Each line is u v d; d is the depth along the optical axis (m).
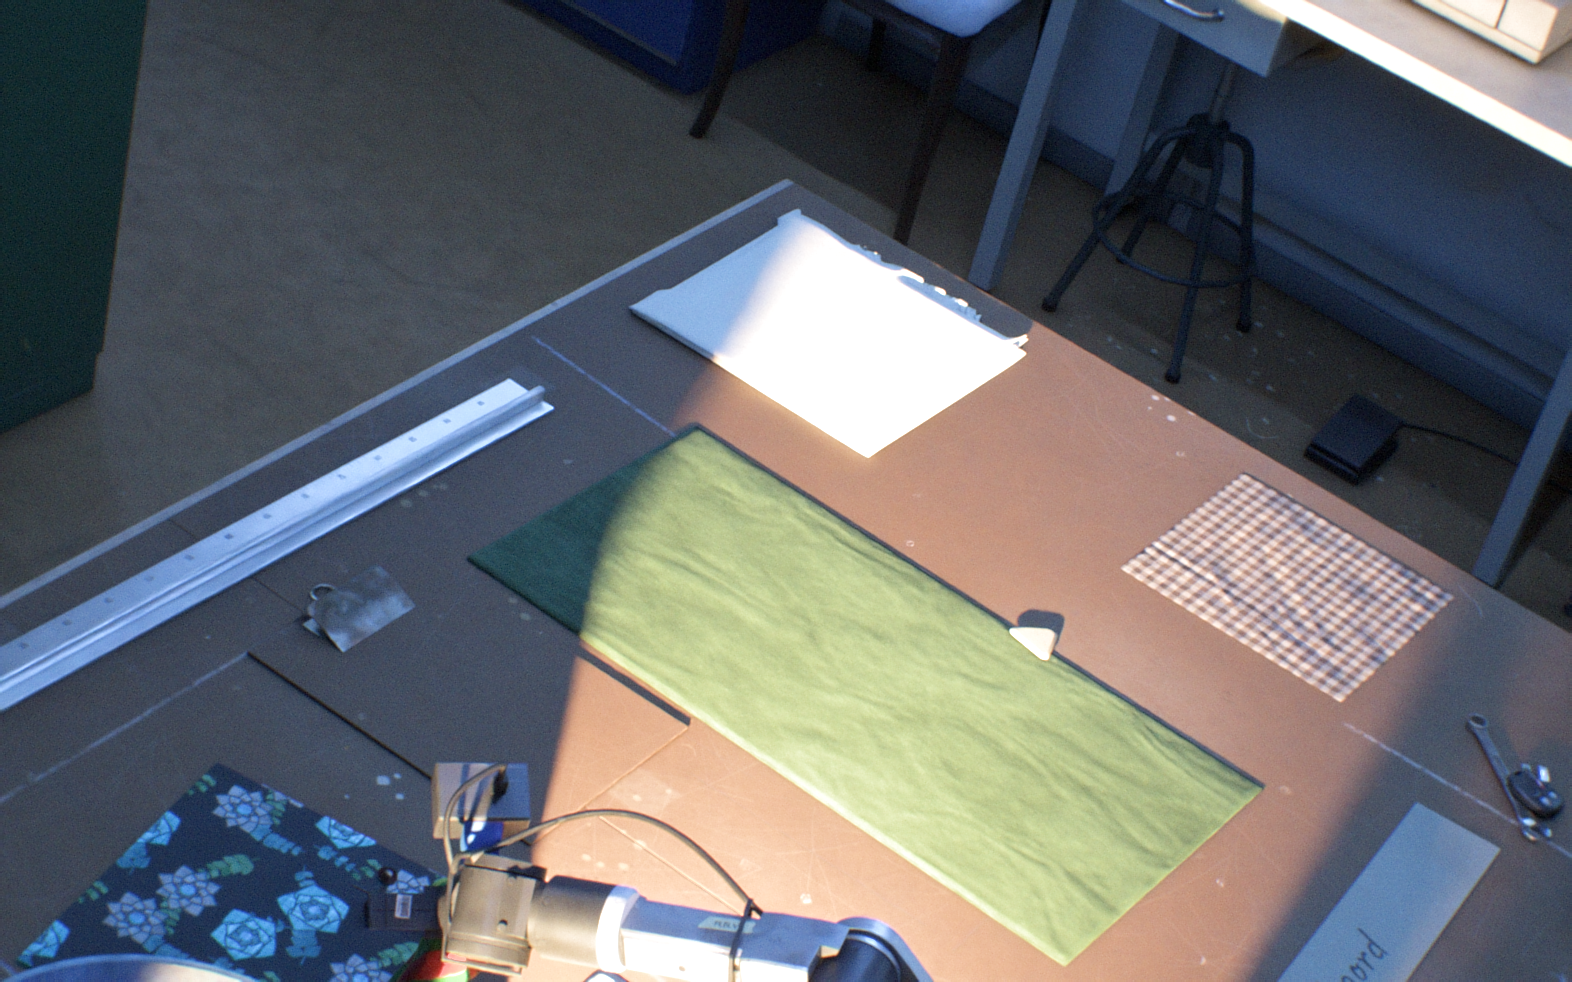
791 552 3.162
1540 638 3.336
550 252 5.180
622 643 2.995
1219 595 3.268
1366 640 3.263
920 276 3.625
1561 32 4.766
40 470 4.458
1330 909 2.922
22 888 2.583
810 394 3.372
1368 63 5.350
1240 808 3.006
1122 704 3.090
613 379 3.333
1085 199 5.699
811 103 5.752
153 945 2.564
